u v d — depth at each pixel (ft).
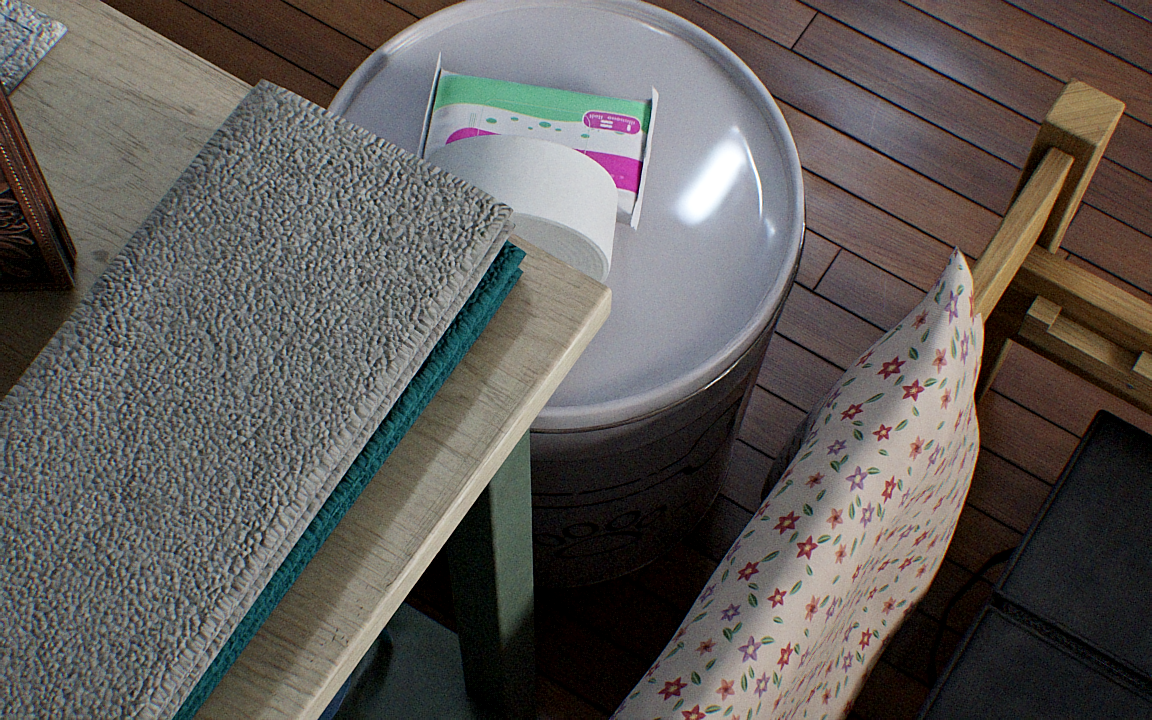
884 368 4.651
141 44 3.457
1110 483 5.608
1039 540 5.536
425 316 3.011
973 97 6.739
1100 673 5.373
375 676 5.146
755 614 4.346
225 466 2.906
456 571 4.265
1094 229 6.526
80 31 3.468
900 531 5.113
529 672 5.027
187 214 3.085
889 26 6.858
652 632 5.947
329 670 2.990
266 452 2.916
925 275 6.454
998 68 6.787
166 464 2.907
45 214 3.065
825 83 6.760
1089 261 6.477
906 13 6.880
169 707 2.793
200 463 2.908
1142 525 5.555
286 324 3.003
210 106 3.404
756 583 4.401
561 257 4.633
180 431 2.930
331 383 2.963
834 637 5.050
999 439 6.213
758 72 6.778
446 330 3.114
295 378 2.967
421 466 3.128
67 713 2.751
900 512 4.789
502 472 3.688
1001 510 6.113
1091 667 5.380
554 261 3.281
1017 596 5.468
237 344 2.990
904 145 6.658
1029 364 6.321
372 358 2.981
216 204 3.092
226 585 2.831
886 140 6.666
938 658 5.917
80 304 3.021
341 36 6.835
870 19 6.870
